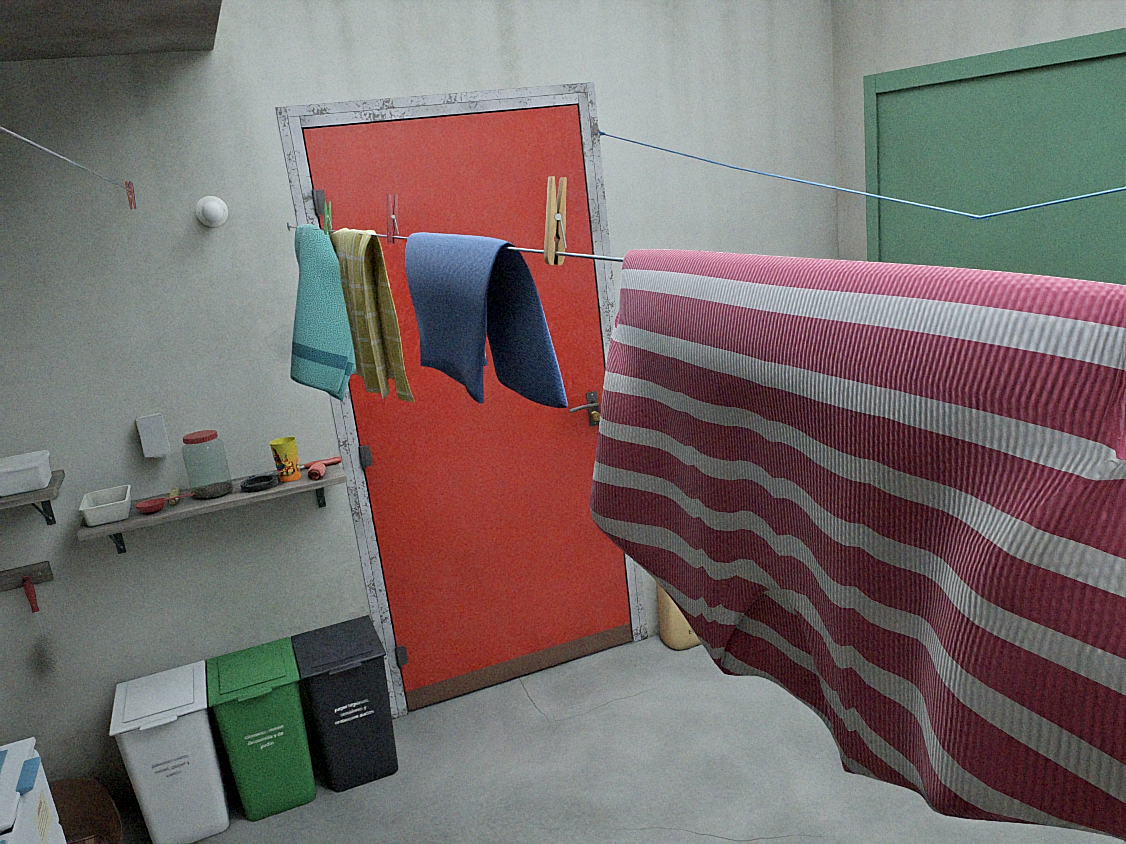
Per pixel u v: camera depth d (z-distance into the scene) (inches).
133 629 113.89
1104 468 12.10
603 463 25.87
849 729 18.19
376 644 115.16
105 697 114.34
